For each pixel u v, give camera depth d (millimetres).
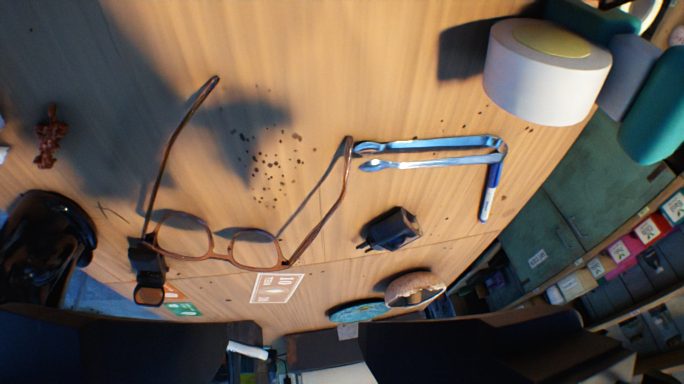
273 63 143
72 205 184
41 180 166
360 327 109
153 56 125
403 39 143
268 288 397
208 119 163
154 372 52
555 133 228
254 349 501
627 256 810
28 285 135
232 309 463
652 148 92
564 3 113
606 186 861
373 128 193
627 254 810
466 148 225
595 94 100
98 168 172
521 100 117
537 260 1301
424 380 62
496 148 220
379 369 86
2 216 1300
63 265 170
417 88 171
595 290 1231
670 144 86
